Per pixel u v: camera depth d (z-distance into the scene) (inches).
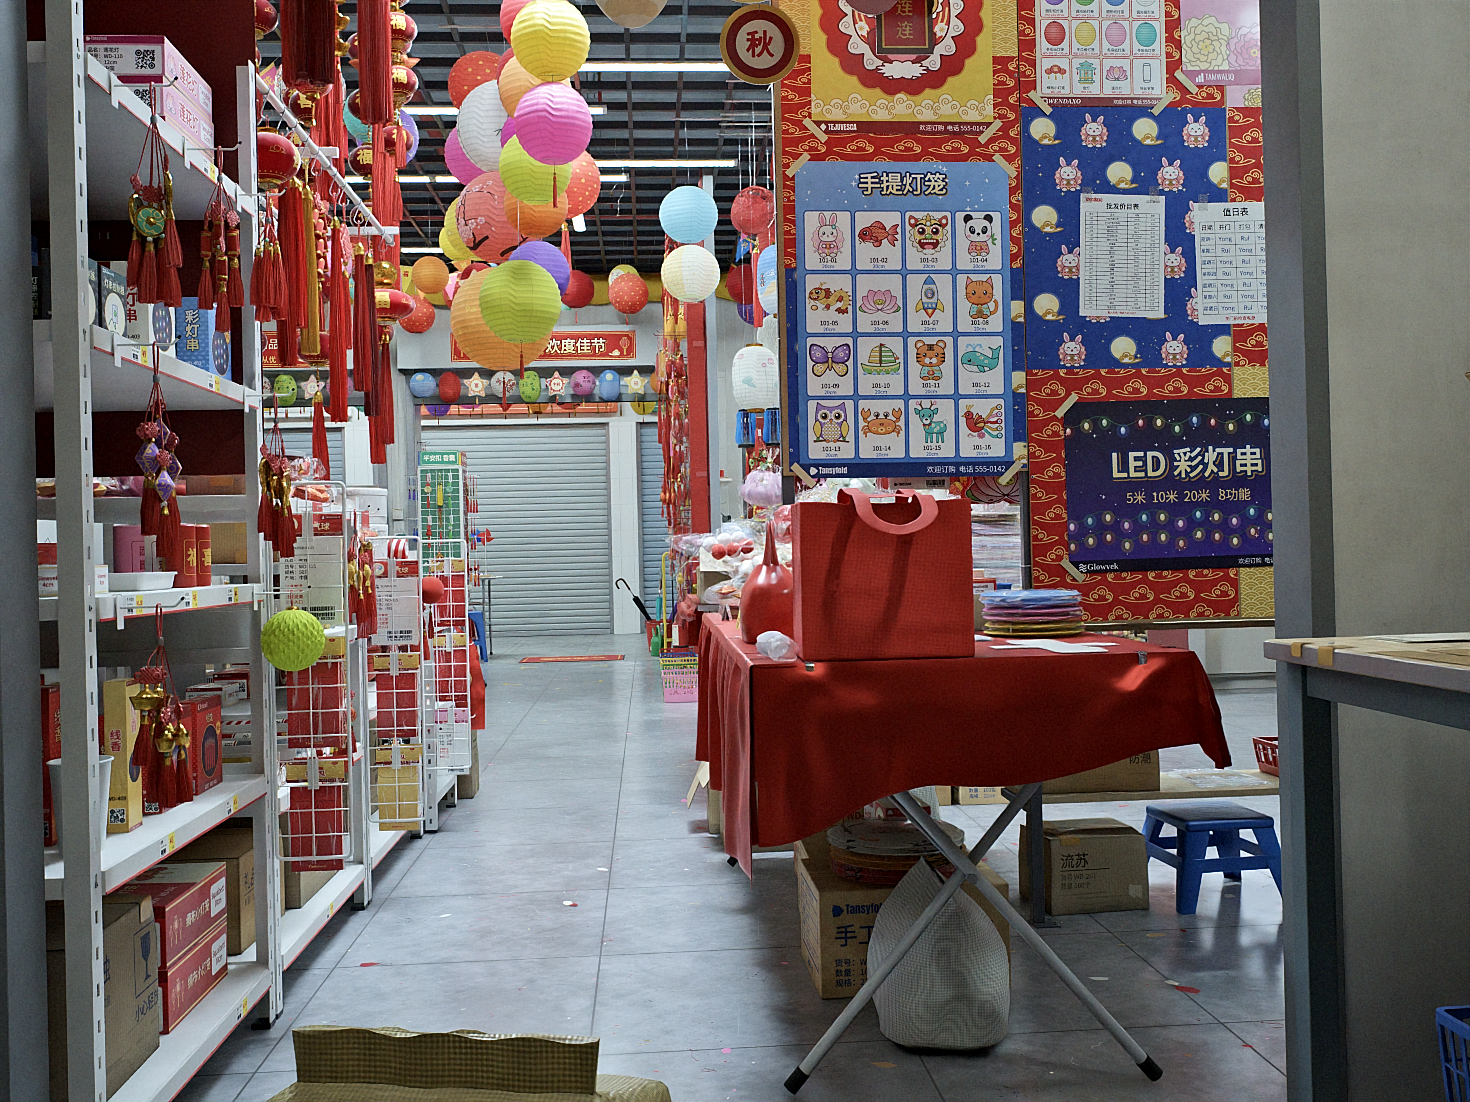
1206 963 112.06
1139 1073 89.21
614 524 593.73
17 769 65.59
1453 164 69.85
